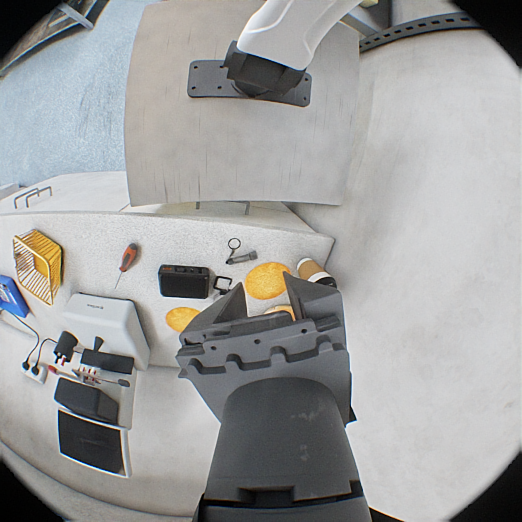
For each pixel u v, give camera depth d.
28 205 0.257
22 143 0.424
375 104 0.272
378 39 0.152
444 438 0.082
